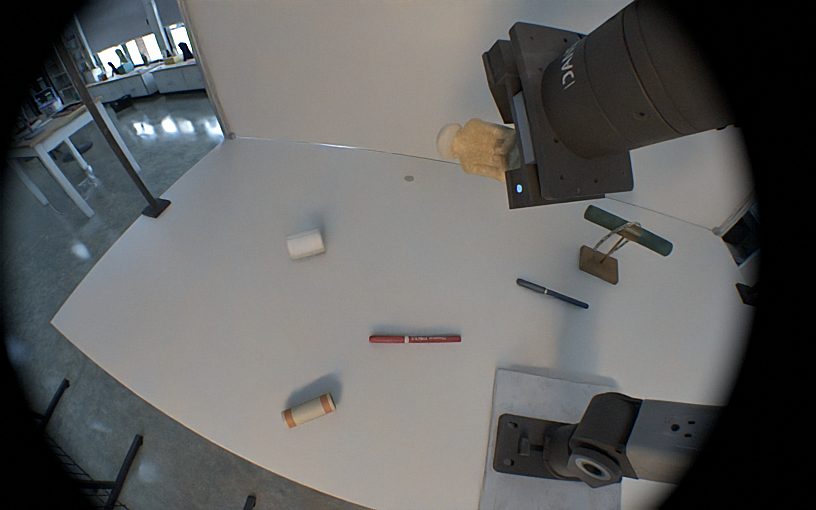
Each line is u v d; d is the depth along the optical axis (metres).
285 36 0.558
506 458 0.279
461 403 0.344
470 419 0.330
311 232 0.486
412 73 0.563
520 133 0.140
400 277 0.480
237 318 0.428
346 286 0.469
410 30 0.493
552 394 0.333
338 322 0.426
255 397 0.349
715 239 0.532
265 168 0.707
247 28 0.556
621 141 0.100
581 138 0.114
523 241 0.531
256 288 0.466
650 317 0.406
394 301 0.450
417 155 0.725
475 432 0.319
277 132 0.787
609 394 0.215
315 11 0.501
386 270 0.490
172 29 16.552
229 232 0.555
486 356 0.386
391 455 0.305
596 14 0.357
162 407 0.328
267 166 0.713
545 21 0.403
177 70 3.178
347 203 0.607
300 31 0.543
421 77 0.564
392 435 0.321
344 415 0.338
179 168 2.103
